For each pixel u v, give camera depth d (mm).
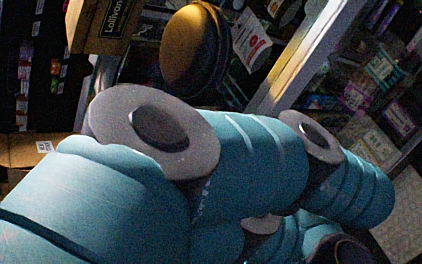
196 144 61
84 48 360
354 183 93
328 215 99
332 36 175
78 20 323
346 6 159
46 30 1658
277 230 110
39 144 480
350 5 160
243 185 68
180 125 62
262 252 110
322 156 87
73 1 353
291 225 115
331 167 87
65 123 2301
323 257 102
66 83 2055
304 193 92
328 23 167
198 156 58
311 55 179
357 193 94
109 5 328
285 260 113
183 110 68
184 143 59
